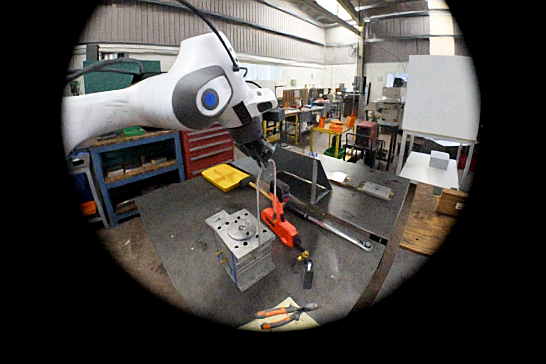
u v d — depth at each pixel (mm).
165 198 1055
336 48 9778
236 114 348
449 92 1847
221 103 278
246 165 1479
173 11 4590
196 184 1227
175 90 232
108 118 242
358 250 699
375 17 8234
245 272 567
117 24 3718
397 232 1684
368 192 1050
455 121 1837
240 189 1176
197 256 678
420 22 6880
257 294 536
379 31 8141
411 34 7233
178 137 2129
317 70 9819
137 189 2197
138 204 977
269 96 374
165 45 4533
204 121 261
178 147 2144
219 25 5610
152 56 4300
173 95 231
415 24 7033
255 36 6711
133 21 3948
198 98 244
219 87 273
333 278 585
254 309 483
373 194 1030
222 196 1098
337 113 8426
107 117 240
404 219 1856
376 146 2491
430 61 1941
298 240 700
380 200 995
